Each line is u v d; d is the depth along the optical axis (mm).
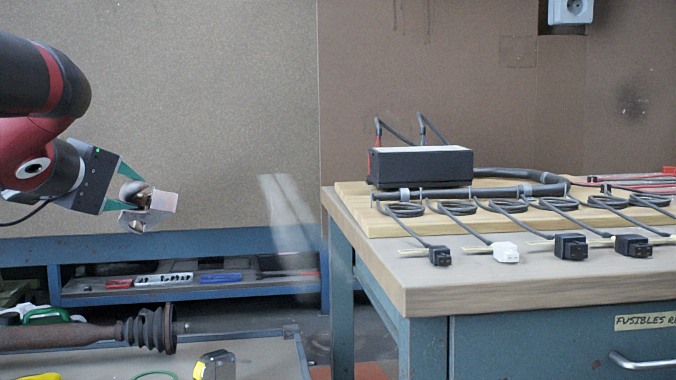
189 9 1146
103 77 1143
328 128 1171
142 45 1144
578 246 650
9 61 579
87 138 1156
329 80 1157
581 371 639
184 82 1164
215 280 2951
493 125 1213
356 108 1172
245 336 1195
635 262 647
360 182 1122
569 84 1222
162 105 1165
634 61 1233
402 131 1191
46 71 636
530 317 621
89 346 1158
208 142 1187
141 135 1168
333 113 1168
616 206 840
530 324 623
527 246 720
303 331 2821
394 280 619
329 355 2563
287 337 1188
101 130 1157
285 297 3284
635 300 621
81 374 1056
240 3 1156
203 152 1189
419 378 624
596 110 1237
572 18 1151
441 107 1194
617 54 1226
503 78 1202
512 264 649
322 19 1139
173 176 1188
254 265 3243
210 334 1189
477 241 747
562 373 636
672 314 642
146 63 1150
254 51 1173
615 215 804
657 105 1254
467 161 988
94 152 900
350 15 1144
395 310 860
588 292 612
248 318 2994
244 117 1189
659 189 1080
